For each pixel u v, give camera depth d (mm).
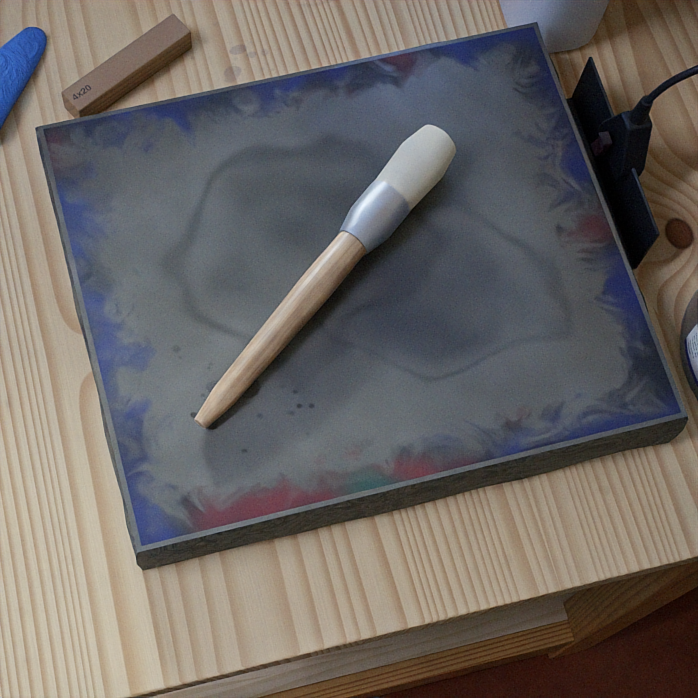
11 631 667
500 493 699
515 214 703
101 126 713
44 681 660
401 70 730
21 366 715
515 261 694
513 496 698
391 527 691
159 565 673
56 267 735
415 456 657
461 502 697
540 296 688
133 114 716
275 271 688
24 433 702
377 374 671
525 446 660
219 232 695
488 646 1360
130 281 684
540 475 703
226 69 780
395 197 674
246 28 790
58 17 789
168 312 679
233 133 714
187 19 791
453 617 678
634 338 681
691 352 709
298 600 677
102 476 696
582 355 677
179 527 641
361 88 726
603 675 1479
